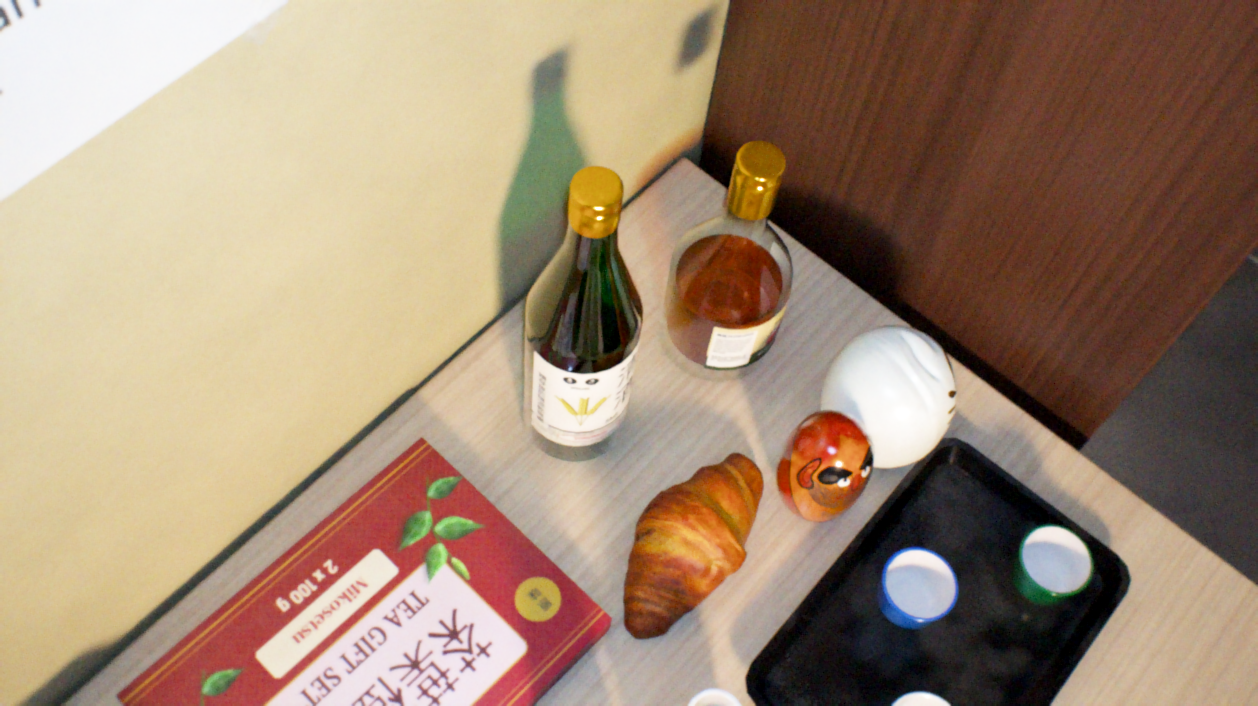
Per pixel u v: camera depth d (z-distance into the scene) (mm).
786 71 1036
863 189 1064
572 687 922
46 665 850
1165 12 771
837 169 1070
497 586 928
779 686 931
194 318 733
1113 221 903
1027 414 1059
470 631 911
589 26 880
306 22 647
